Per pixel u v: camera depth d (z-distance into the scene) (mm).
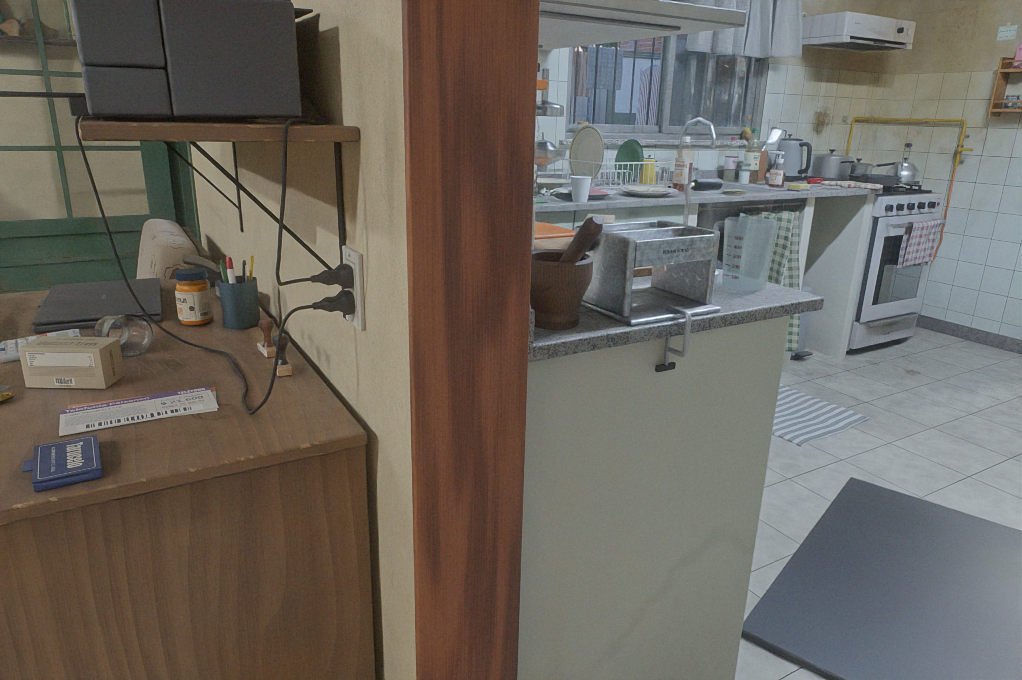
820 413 2967
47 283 3208
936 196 3670
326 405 1095
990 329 3947
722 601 1416
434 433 877
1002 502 2306
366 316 994
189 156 2569
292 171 1261
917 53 4097
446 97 763
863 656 1594
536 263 972
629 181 3093
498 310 875
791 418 2909
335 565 1060
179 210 3456
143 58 819
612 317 1072
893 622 1706
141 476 871
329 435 995
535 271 976
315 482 1004
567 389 1044
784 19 3525
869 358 3694
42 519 832
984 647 1632
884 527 2108
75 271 3255
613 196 2749
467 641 1006
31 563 839
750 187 3327
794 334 3348
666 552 1277
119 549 888
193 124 810
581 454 1096
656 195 2743
